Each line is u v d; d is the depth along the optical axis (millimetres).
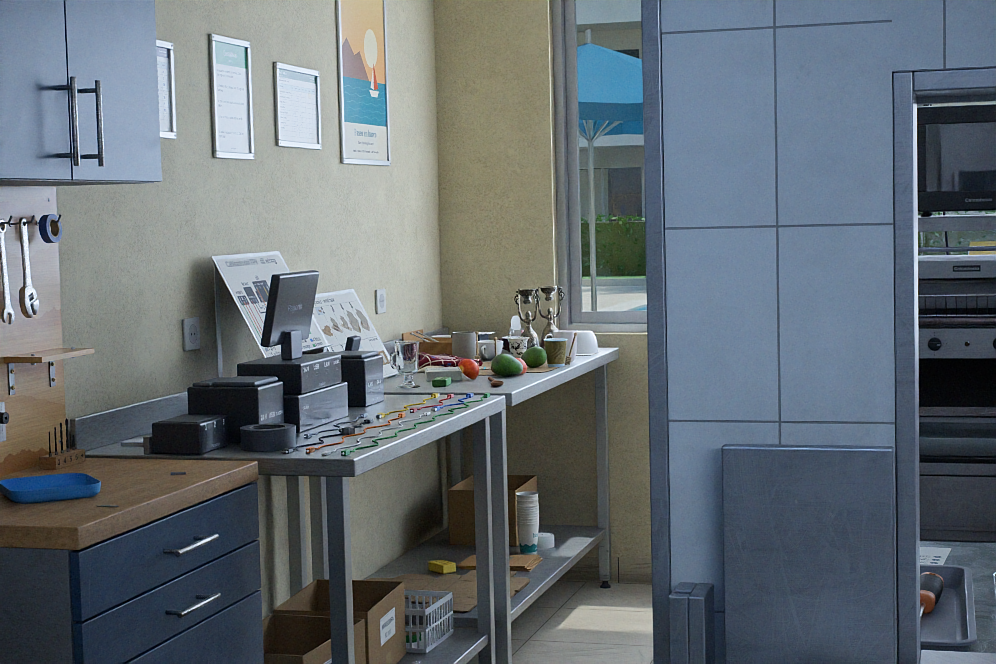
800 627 1676
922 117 4057
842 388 1684
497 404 4631
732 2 1685
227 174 4586
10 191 3482
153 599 3115
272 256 4752
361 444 3784
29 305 3473
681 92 1706
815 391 1692
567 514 6351
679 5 1700
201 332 4428
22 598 2891
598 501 6210
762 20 1678
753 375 1708
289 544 4854
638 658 5254
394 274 5903
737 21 1685
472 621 4896
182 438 3692
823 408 1691
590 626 5671
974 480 3675
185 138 4343
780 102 1679
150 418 4079
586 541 5971
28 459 3543
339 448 3717
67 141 3205
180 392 4246
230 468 3473
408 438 3903
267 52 4849
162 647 3149
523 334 5936
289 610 4201
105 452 3759
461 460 6359
